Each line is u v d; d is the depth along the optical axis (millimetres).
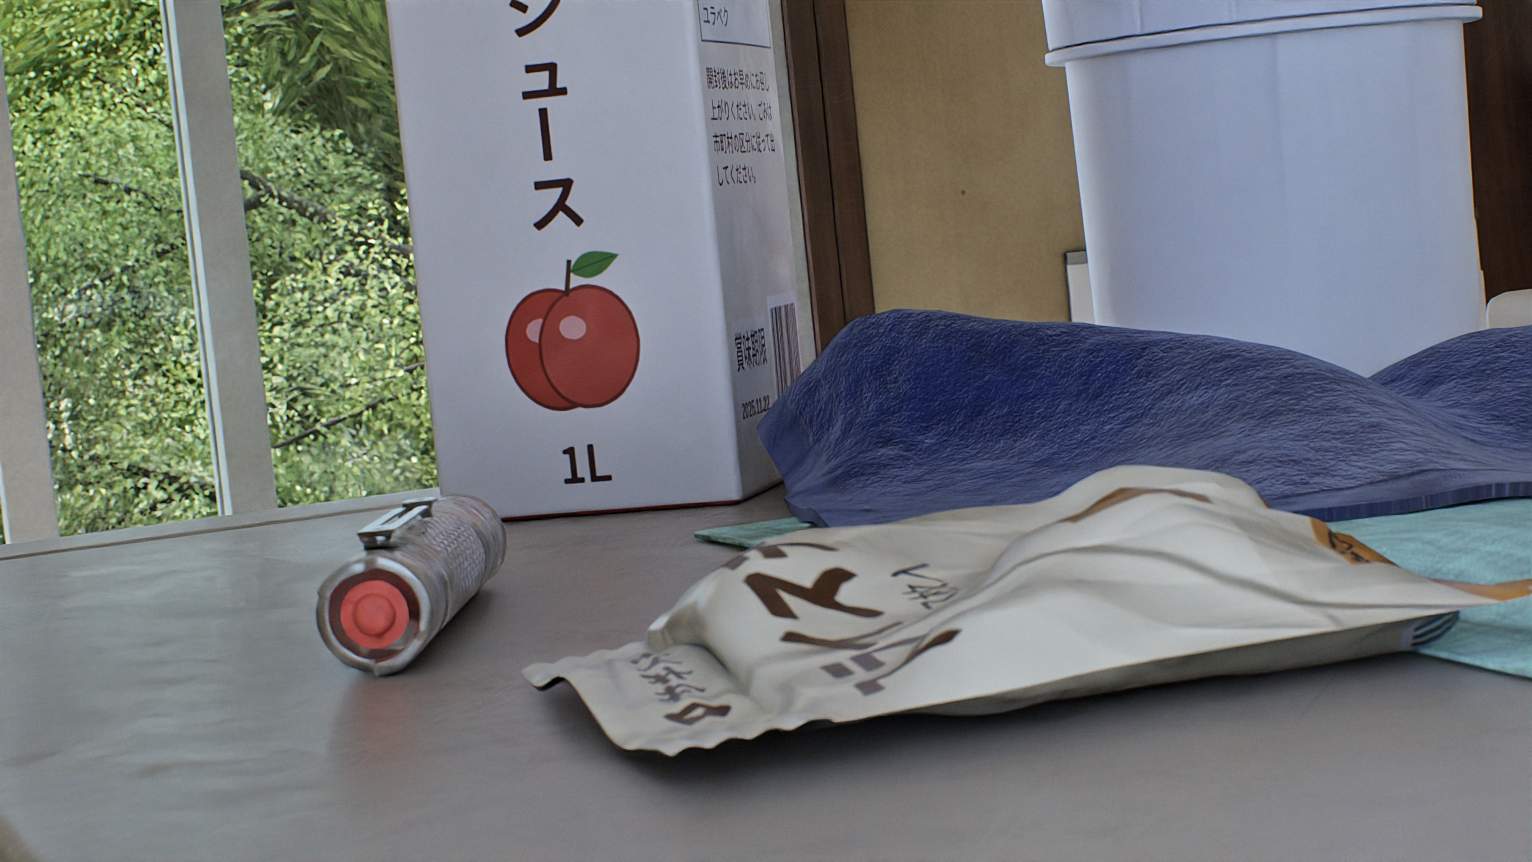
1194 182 700
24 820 370
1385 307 698
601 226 675
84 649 534
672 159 670
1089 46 710
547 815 340
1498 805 296
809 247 2403
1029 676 350
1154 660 355
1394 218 698
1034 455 610
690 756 368
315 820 351
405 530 503
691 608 400
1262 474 543
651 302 674
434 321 687
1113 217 719
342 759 391
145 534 753
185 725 434
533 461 685
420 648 462
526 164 678
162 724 437
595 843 322
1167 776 326
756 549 401
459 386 687
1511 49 2634
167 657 511
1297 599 369
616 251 675
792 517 636
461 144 681
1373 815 297
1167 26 694
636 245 674
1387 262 698
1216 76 694
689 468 676
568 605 526
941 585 396
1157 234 708
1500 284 2638
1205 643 358
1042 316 2483
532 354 682
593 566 583
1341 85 691
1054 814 313
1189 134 699
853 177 2412
